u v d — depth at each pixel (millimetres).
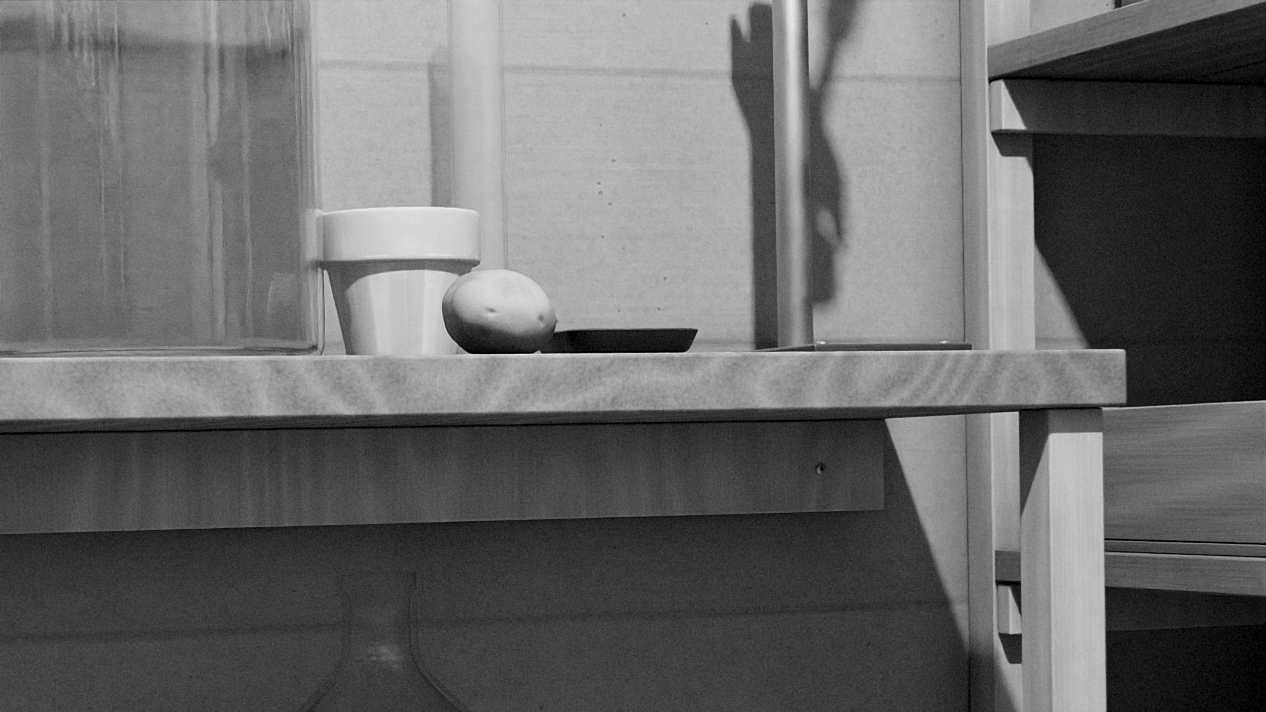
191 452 1872
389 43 1950
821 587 2064
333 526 1947
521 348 1670
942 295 2089
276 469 1891
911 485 2085
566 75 1992
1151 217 2142
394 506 1917
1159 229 2145
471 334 1667
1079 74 2028
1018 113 2036
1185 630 2161
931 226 2084
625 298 2010
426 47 1959
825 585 2065
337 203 1942
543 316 1667
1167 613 2085
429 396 1605
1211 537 1817
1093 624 1758
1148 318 2144
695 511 1987
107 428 1756
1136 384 2142
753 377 1668
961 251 2092
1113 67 1995
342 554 1950
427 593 1970
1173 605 2087
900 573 2084
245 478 1884
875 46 2066
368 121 1947
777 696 2055
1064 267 2120
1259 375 2176
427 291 1769
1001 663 2065
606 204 2004
